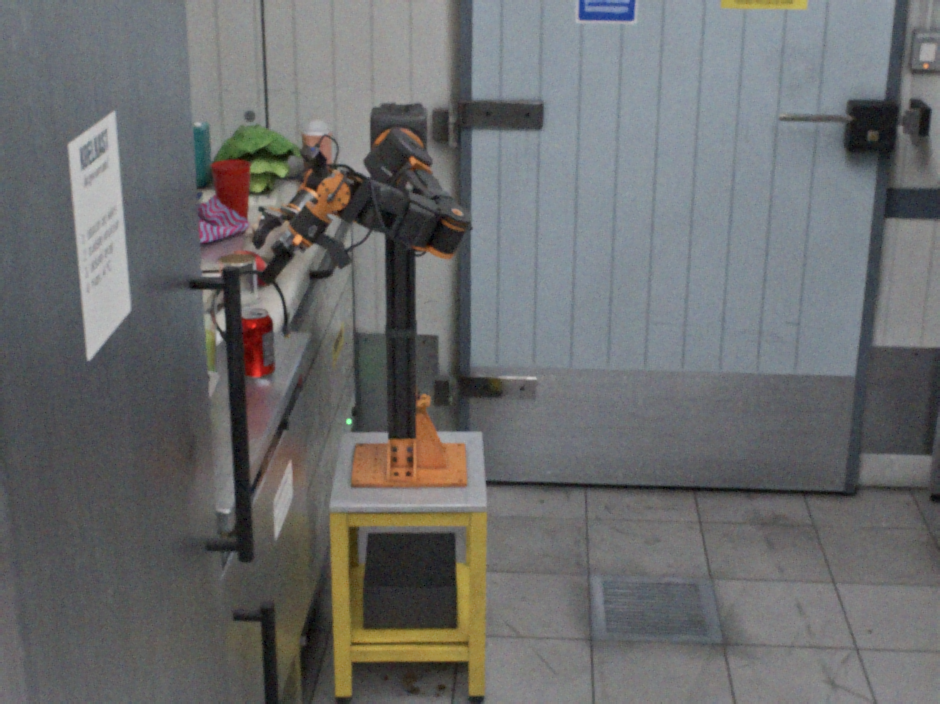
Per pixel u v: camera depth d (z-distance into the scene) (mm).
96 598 1457
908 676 3271
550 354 3996
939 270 3935
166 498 1719
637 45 3694
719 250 3868
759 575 3687
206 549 1932
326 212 2528
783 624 3471
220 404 2377
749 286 3898
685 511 4012
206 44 3830
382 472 3110
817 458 4059
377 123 2849
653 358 3984
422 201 2581
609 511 4009
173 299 1728
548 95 3750
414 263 2969
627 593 3601
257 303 2951
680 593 3603
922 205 3870
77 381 1381
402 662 3309
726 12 3653
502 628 3446
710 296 3914
